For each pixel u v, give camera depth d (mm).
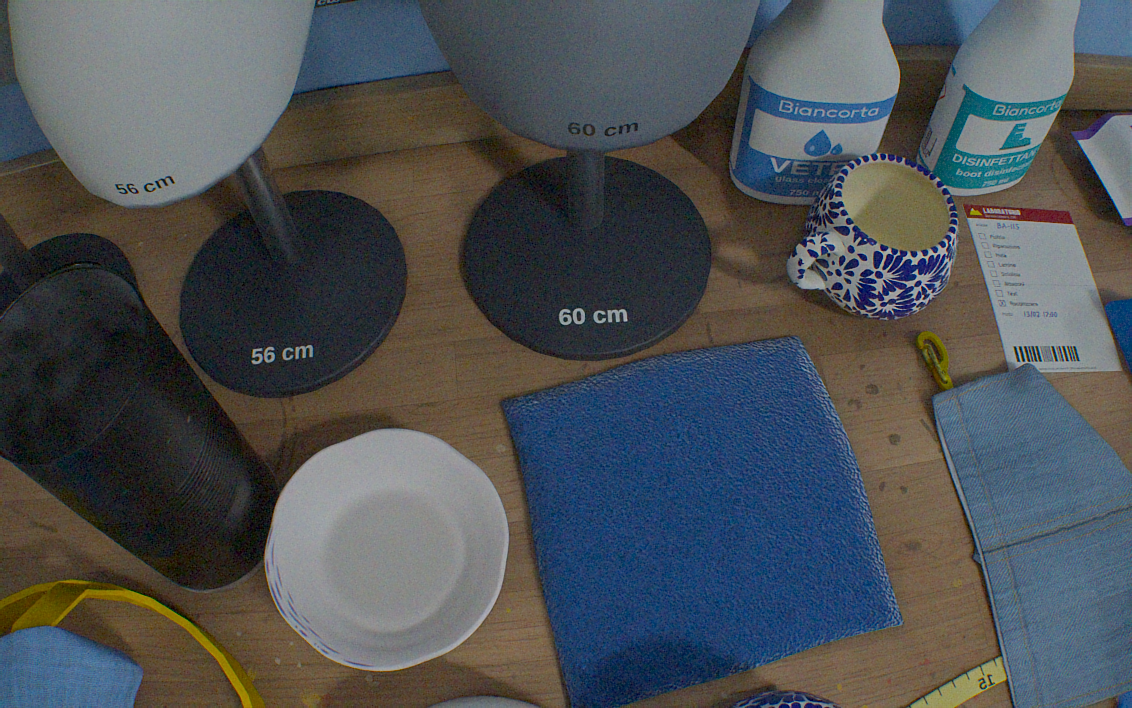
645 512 505
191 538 417
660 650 465
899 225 590
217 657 441
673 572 487
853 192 583
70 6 276
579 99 336
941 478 517
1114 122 615
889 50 503
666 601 479
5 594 475
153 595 481
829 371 555
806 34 490
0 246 506
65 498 347
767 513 504
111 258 597
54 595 403
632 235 593
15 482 516
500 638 474
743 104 562
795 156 571
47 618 381
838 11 468
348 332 561
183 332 565
